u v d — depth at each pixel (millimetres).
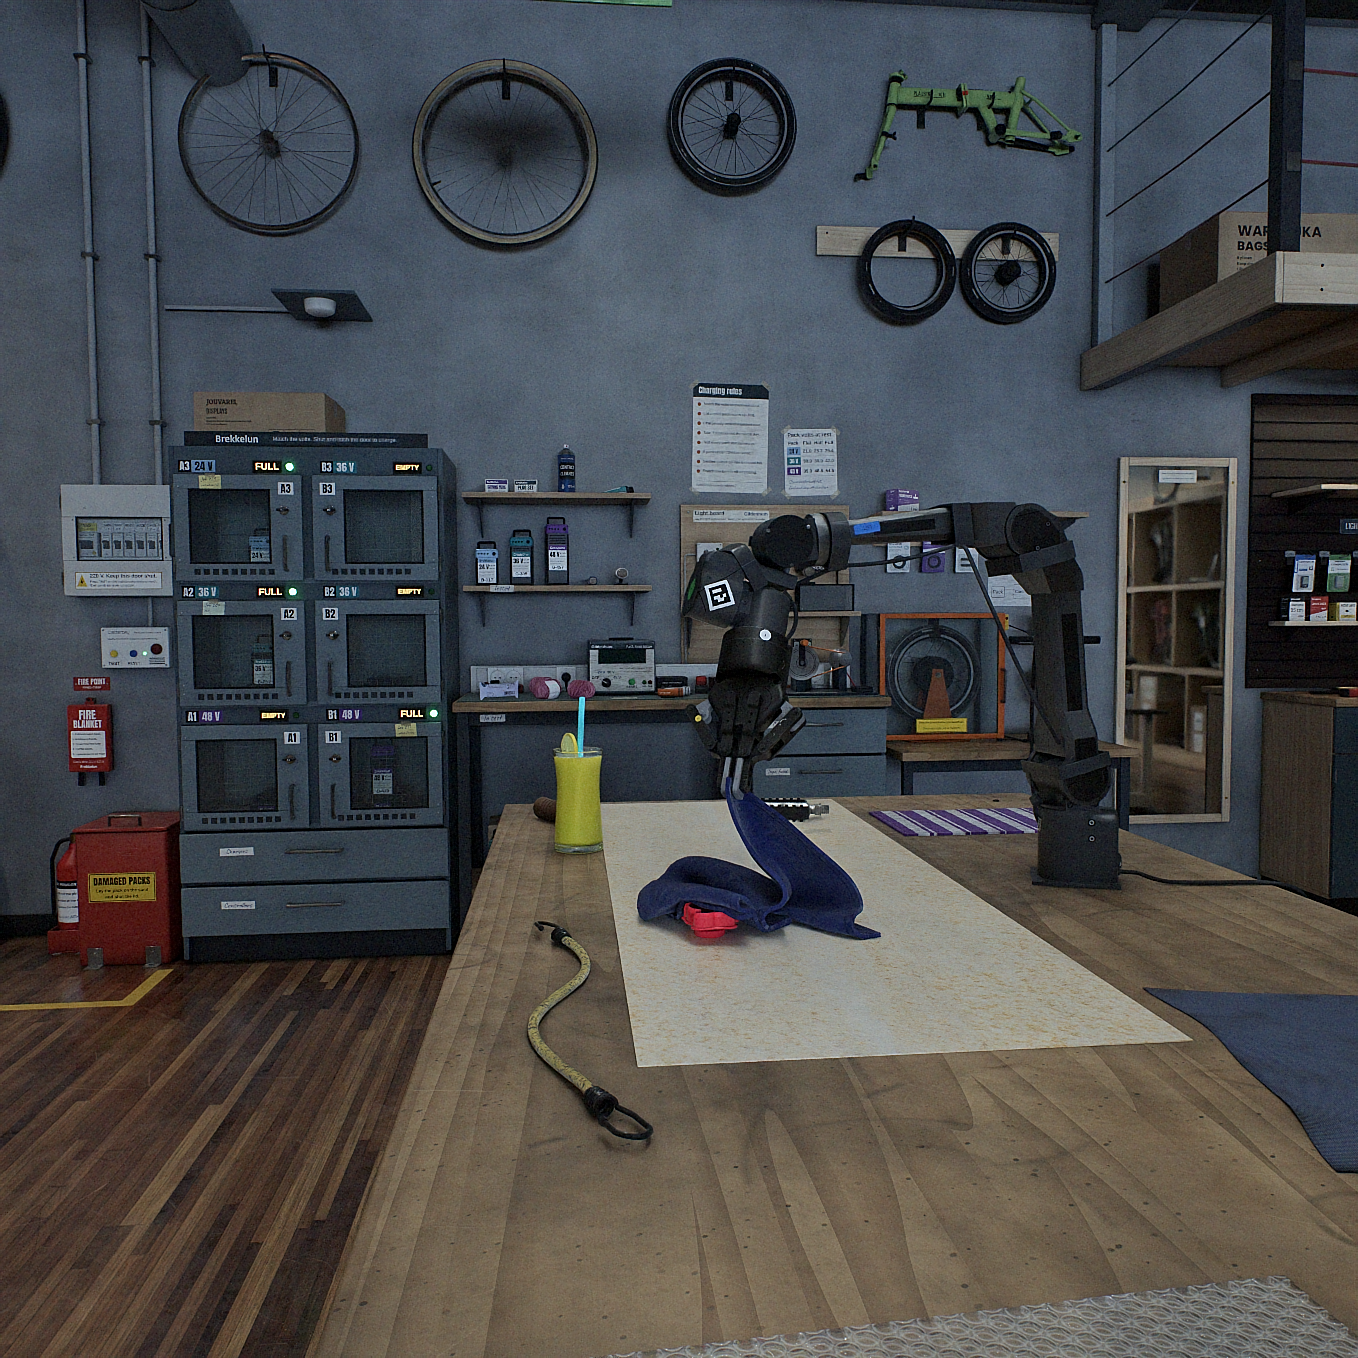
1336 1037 796
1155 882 1274
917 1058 765
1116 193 4465
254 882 3816
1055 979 928
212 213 4117
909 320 4291
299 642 3768
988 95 4299
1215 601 4586
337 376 4195
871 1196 581
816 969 958
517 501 4192
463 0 4167
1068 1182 595
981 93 4296
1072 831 1256
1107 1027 818
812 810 1692
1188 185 4494
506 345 4252
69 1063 2959
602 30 4225
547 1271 516
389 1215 565
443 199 4199
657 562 4357
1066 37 4410
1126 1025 822
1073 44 4414
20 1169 2383
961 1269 515
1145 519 4536
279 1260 2036
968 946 1024
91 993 3522
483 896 1226
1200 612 4582
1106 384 4395
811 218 4345
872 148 4355
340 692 3791
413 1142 645
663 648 4378
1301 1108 676
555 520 4308
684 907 1064
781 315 4354
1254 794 4668
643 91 4253
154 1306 1900
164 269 4111
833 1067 750
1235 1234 543
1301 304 3280
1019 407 4473
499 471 4276
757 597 1173
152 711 4192
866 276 4250
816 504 4409
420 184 4091
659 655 4378
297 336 4172
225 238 4127
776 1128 660
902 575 4461
